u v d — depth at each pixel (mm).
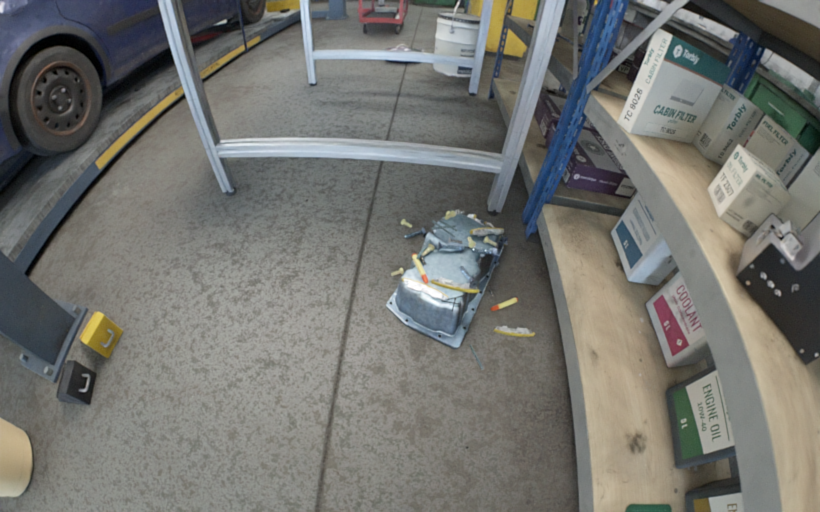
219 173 994
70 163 1015
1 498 330
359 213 1041
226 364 716
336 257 929
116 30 1041
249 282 861
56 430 519
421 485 591
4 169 1126
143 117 1357
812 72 236
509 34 2117
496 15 1999
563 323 713
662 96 414
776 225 251
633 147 458
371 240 974
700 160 477
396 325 812
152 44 1390
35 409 531
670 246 375
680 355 569
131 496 484
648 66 386
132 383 649
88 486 464
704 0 346
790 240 215
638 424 535
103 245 917
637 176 453
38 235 823
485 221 1052
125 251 904
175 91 1563
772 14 200
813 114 685
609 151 985
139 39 1256
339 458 615
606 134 543
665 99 420
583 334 661
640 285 754
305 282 872
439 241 807
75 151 1085
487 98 1686
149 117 1406
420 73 1884
